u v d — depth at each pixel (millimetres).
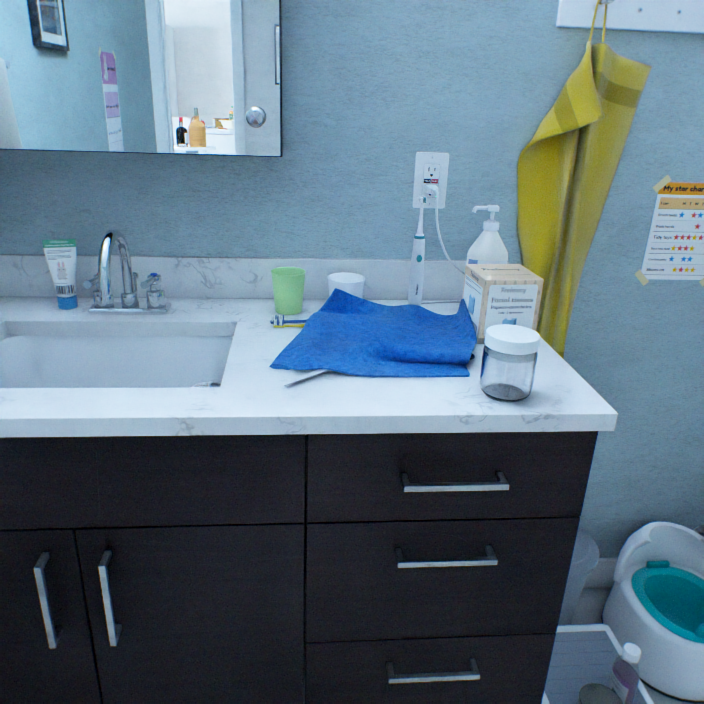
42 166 1259
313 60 1225
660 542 1657
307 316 1283
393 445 938
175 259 1333
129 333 1229
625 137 1319
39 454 896
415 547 1014
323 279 1376
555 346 1374
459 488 933
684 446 1646
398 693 1138
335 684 1117
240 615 1039
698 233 1422
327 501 966
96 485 923
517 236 1393
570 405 945
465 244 1390
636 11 1223
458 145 1308
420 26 1217
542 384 1012
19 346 1215
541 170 1334
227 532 974
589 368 1534
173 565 989
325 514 975
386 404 927
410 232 1370
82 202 1291
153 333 1233
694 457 1662
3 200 1277
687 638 1440
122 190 1289
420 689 1139
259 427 887
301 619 1053
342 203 1335
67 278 1251
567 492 997
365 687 1126
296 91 1244
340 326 1200
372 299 1403
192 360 1256
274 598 1031
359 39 1217
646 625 1491
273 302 1361
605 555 1766
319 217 1342
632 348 1523
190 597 1016
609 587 1797
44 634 1021
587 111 1229
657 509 1718
